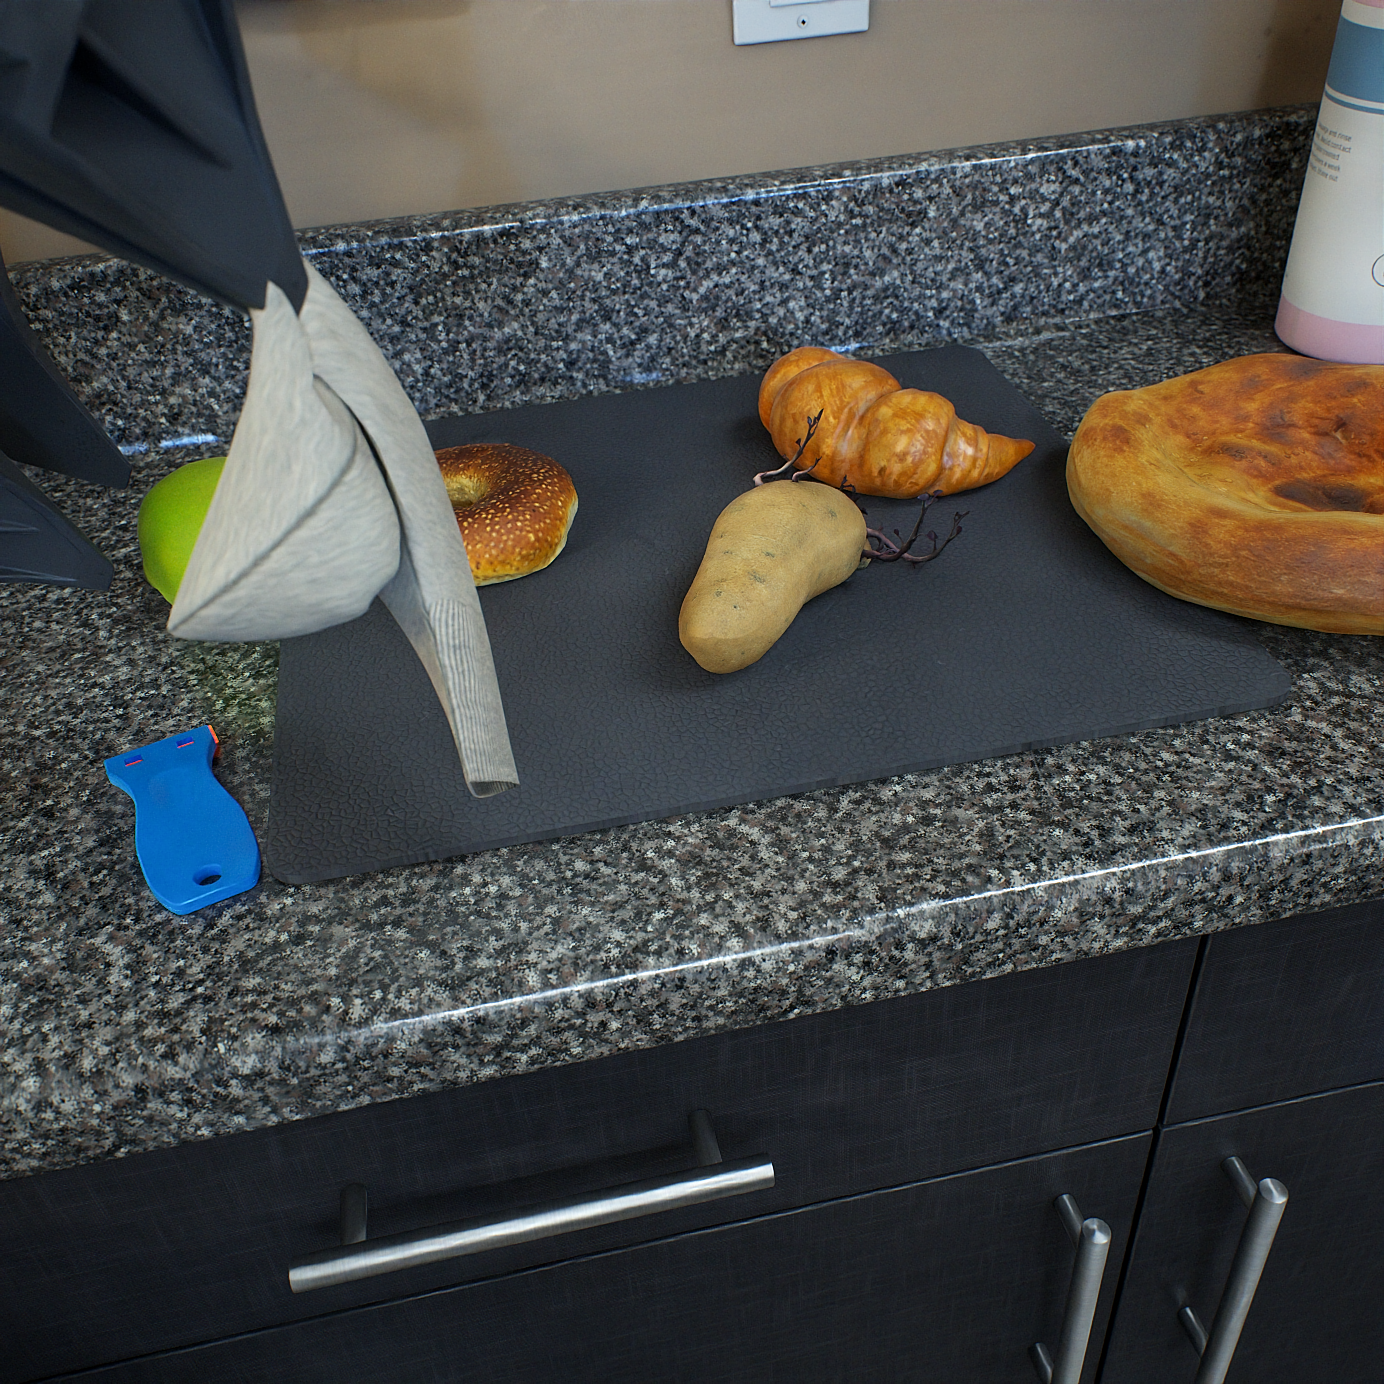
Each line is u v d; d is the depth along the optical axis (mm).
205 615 321
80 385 691
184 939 437
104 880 461
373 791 483
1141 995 521
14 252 670
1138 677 509
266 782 497
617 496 644
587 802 471
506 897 443
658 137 699
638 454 676
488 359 726
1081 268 766
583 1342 586
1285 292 732
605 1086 488
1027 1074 537
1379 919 523
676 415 709
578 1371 600
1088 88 730
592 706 515
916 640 536
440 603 350
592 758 490
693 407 715
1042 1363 664
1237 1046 555
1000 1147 564
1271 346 743
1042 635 534
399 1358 564
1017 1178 580
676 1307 585
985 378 722
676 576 584
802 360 642
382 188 687
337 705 525
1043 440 663
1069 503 614
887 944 428
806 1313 611
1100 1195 602
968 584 566
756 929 424
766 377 653
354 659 549
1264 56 740
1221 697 497
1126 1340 691
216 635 331
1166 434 603
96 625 589
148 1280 499
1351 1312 724
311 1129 469
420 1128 480
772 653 535
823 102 706
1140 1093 561
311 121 662
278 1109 414
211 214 285
